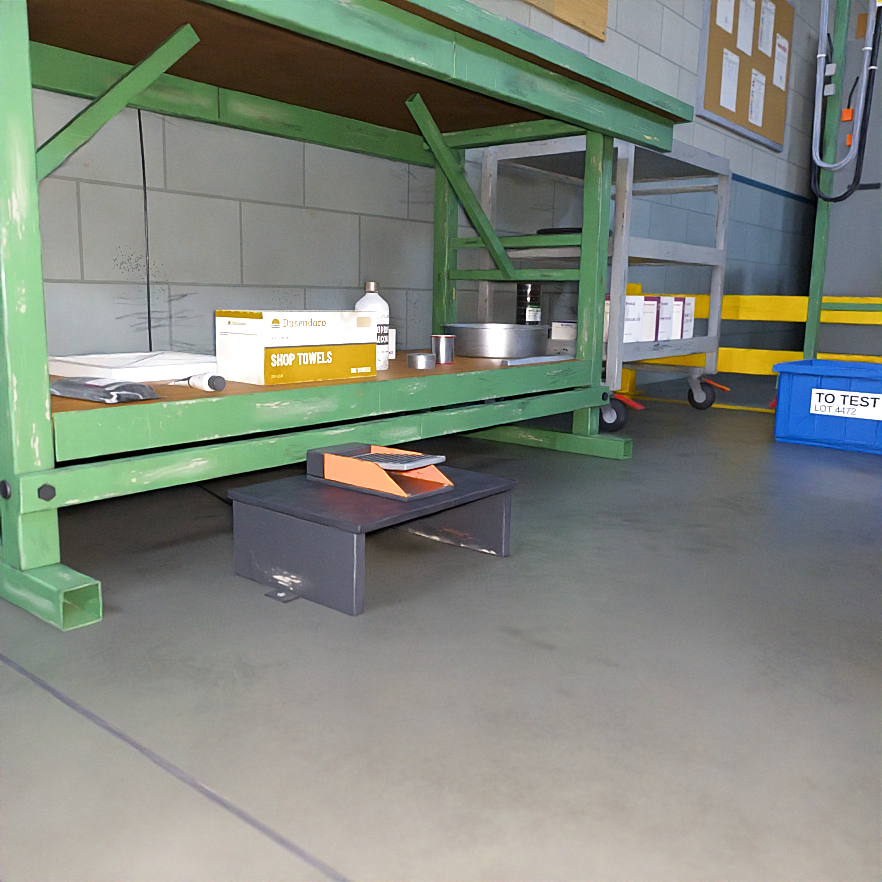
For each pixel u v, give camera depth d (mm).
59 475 1006
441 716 782
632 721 780
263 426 1270
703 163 2659
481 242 2225
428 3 1265
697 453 2137
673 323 2749
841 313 2882
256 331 1360
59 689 821
